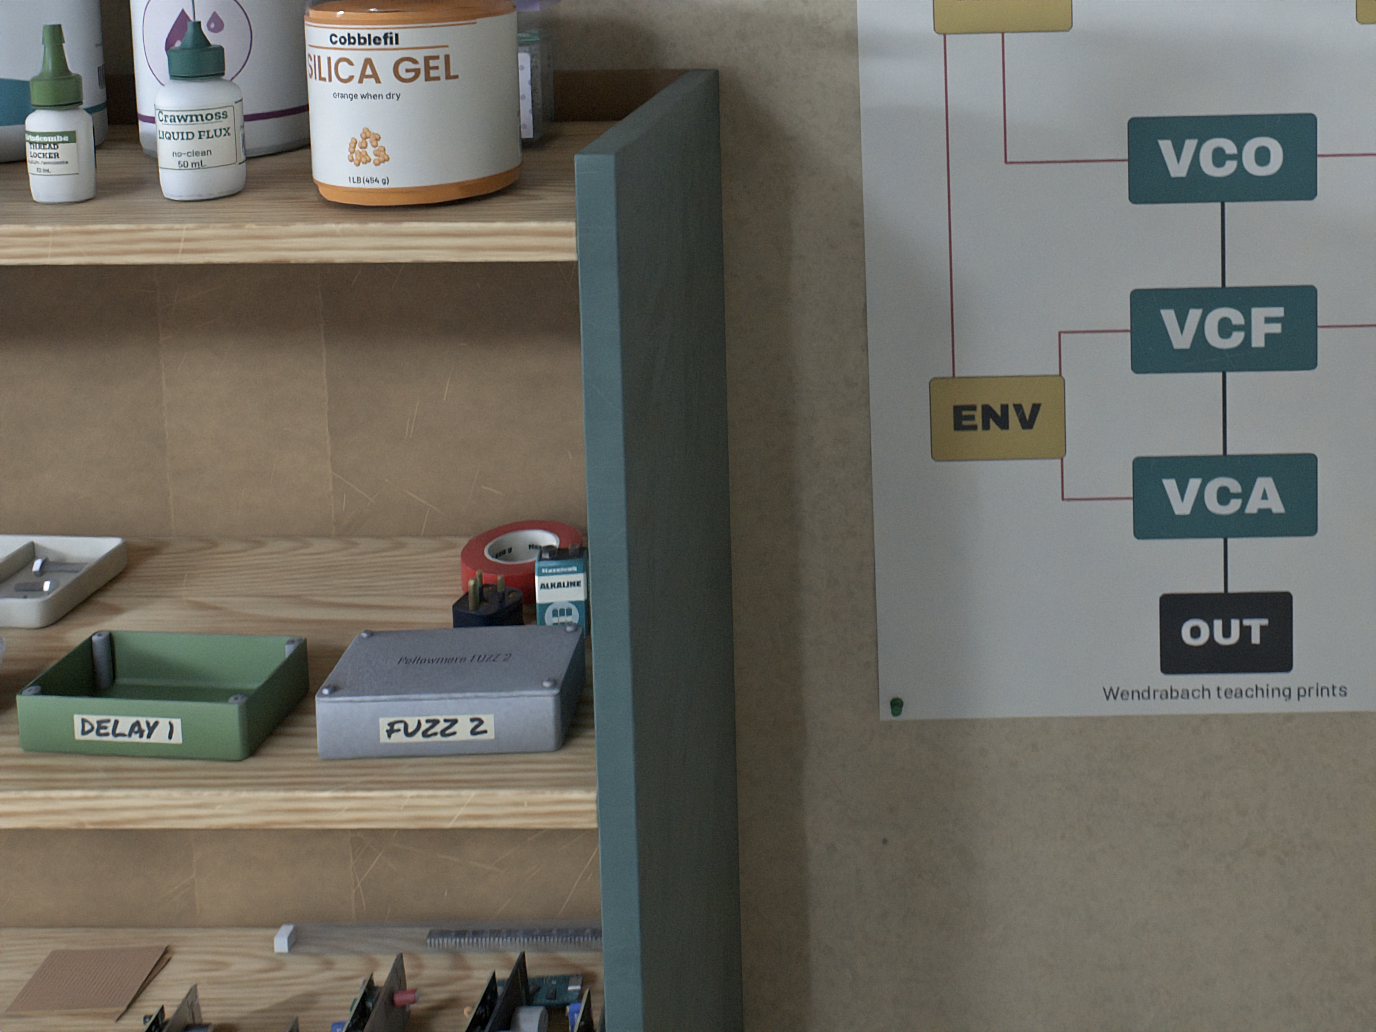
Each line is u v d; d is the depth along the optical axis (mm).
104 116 801
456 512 894
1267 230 890
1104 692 921
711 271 839
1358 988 939
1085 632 917
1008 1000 943
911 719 923
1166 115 884
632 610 635
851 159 891
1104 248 893
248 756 671
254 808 647
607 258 617
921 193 891
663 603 699
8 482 896
